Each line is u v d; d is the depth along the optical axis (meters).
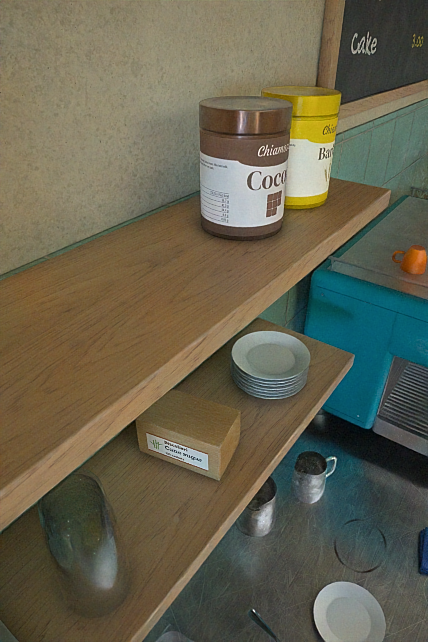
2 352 0.349
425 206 1.386
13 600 0.495
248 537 0.981
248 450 0.676
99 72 0.467
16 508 0.259
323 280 1.025
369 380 1.075
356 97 0.980
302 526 1.003
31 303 0.408
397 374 1.176
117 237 0.529
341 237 0.567
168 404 0.656
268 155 0.473
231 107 0.460
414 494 1.070
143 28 0.492
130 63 0.494
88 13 0.433
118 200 0.551
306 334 1.126
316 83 0.857
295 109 0.539
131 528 0.571
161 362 0.341
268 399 0.766
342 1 0.774
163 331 0.374
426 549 0.945
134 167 0.554
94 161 0.502
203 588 0.890
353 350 1.063
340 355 0.866
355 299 0.997
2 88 0.392
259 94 0.716
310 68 0.819
